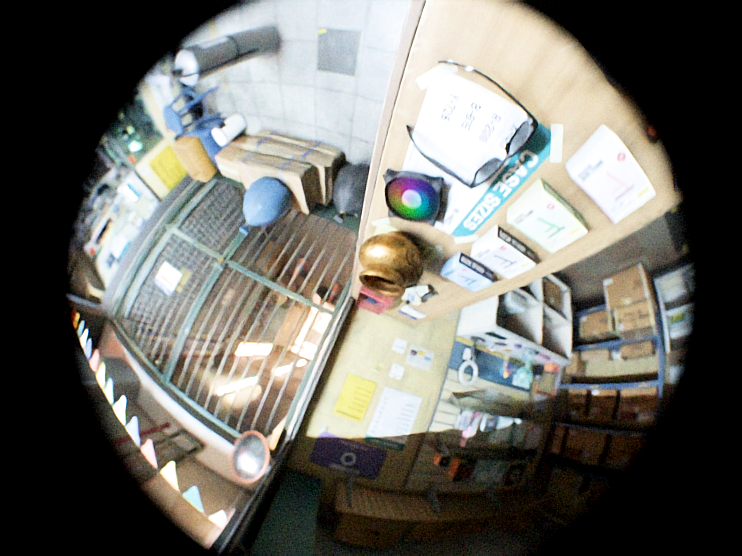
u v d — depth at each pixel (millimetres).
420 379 1261
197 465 648
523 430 1025
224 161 1182
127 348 784
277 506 513
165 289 1053
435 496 859
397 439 1082
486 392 1297
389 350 1288
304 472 883
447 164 287
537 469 1107
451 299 756
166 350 1573
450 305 813
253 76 738
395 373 1241
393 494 898
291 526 424
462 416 991
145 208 1146
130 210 1076
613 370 1095
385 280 592
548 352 1063
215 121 1049
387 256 433
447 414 1189
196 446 690
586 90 85
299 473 856
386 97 216
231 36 309
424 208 382
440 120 223
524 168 230
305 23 431
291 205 1371
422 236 488
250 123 1135
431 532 632
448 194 343
